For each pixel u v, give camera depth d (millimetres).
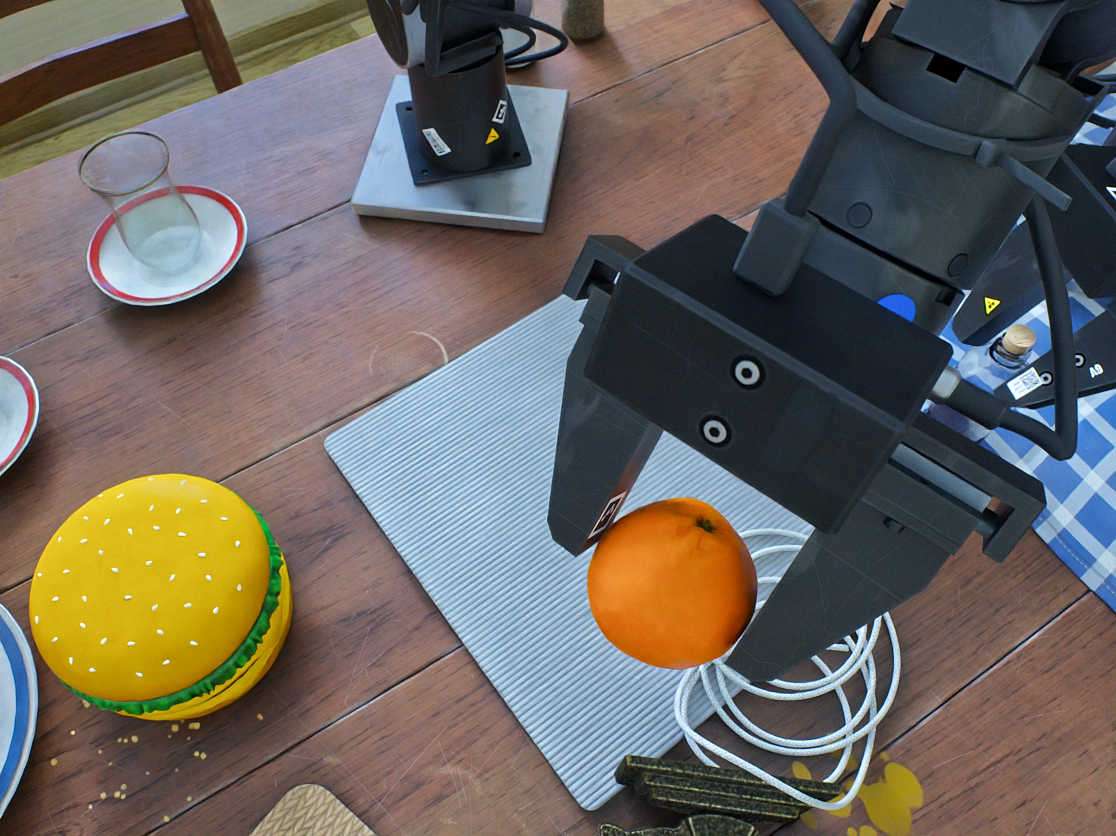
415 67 594
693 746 461
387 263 641
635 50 761
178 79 1846
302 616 509
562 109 699
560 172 687
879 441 171
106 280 610
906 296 228
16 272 637
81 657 418
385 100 728
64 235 655
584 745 469
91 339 607
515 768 467
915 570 250
